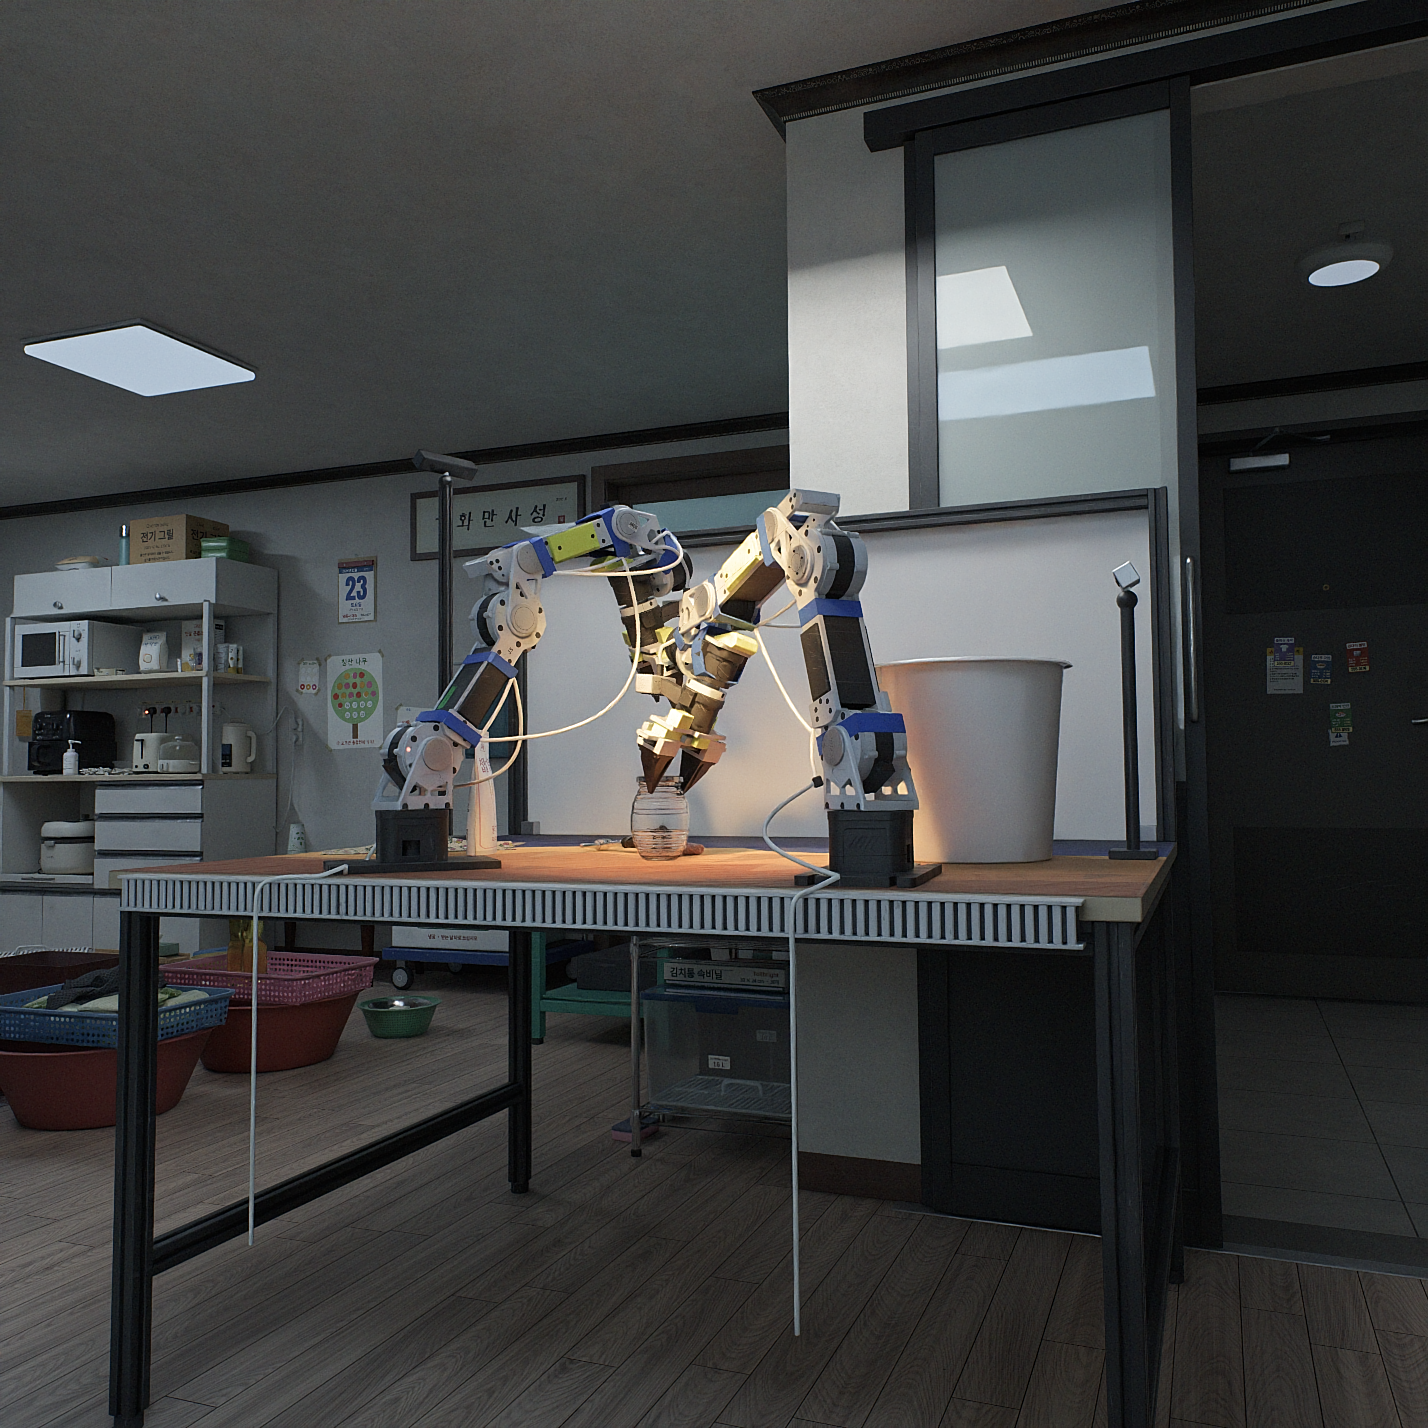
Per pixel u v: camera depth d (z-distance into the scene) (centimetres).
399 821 156.0
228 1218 175.0
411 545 546.5
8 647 576.8
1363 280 359.7
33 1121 297.3
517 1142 249.1
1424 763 444.0
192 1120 304.6
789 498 148.1
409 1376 173.0
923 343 241.1
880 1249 216.9
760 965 280.4
